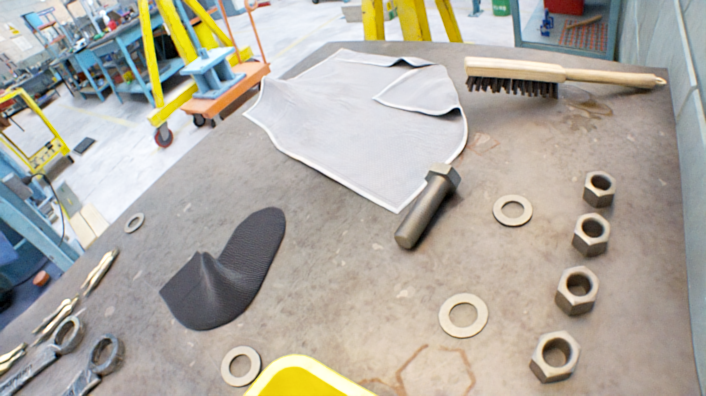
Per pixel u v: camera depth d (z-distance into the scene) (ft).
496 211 1.006
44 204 7.801
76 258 4.773
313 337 0.889
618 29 5.324
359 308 0.919
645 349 0.596
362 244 1.074
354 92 1.777
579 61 1.492
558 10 6.273
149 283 1.191
